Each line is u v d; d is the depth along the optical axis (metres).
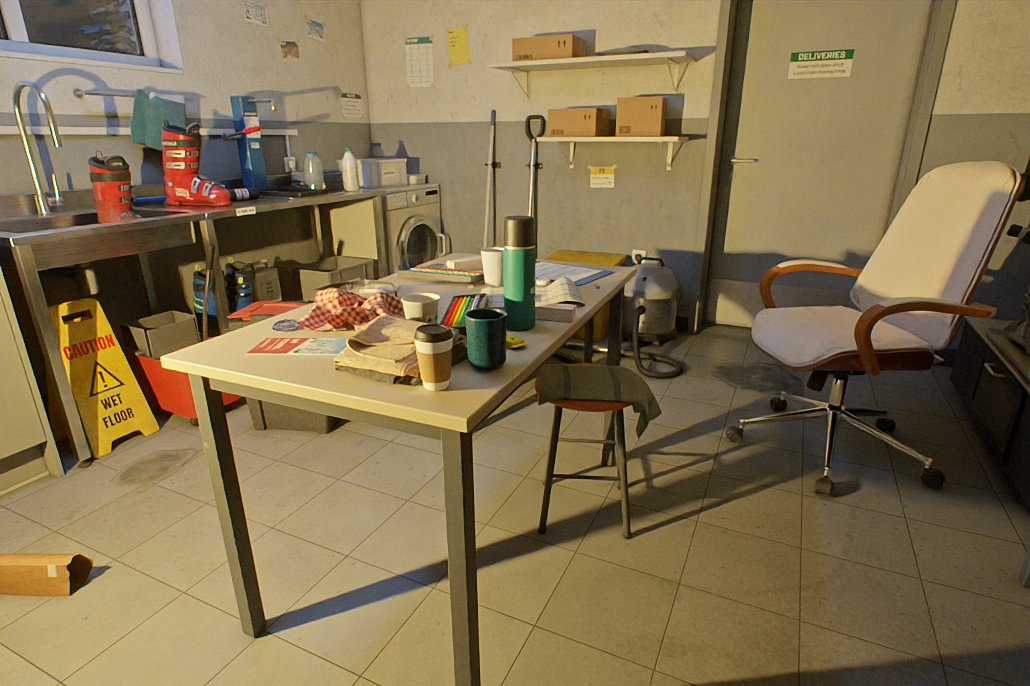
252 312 2.266
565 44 3.104
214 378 1.109
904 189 2.882
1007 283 2.831
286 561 1.662
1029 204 2.705
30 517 1.859
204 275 2.801
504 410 2.576
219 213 2.459
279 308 2.333
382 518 1.849
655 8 3.123
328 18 3.637
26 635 1.417
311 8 3.506
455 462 0.970
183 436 2.361
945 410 2.563
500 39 3.536
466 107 3.767
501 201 3.865
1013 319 2.865
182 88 2.861
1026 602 1.508
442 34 3.685
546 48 3.148
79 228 1.992
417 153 4.028
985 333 2.449
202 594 1.543
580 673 1.312
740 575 1.604
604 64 3.180
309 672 1.317
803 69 3.121
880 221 3.183
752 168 3.375
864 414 2.271
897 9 2.880
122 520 1.843
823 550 1.699
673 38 3.130
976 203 1.883
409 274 1.762
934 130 2.772
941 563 1.646
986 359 2.311
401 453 2.228
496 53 3.573
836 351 1.855
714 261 3.627
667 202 3.406
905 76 2.946
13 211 2.286
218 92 3.037
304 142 3.602
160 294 2.907
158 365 2.360
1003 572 1.612
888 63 2.959
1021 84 2.591
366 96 4.044
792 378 2.907
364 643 1.392
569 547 1.715
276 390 1.048
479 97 3.708
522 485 2.021
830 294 3.400
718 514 1.863
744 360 3.142
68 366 2.138
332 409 1.062
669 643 1.389
